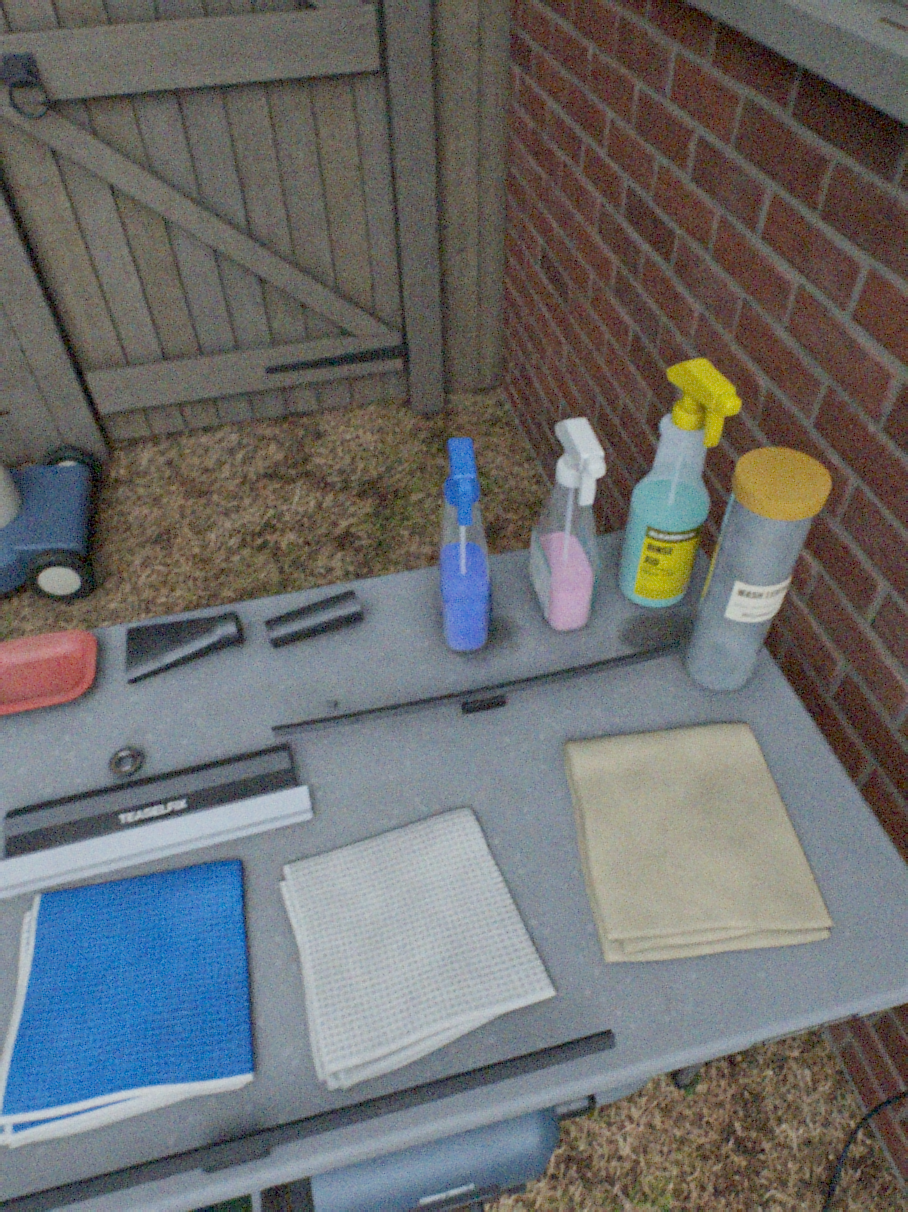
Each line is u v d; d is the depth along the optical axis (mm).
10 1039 677
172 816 809
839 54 851
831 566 1101
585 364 1853
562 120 1717
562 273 1893
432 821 807
